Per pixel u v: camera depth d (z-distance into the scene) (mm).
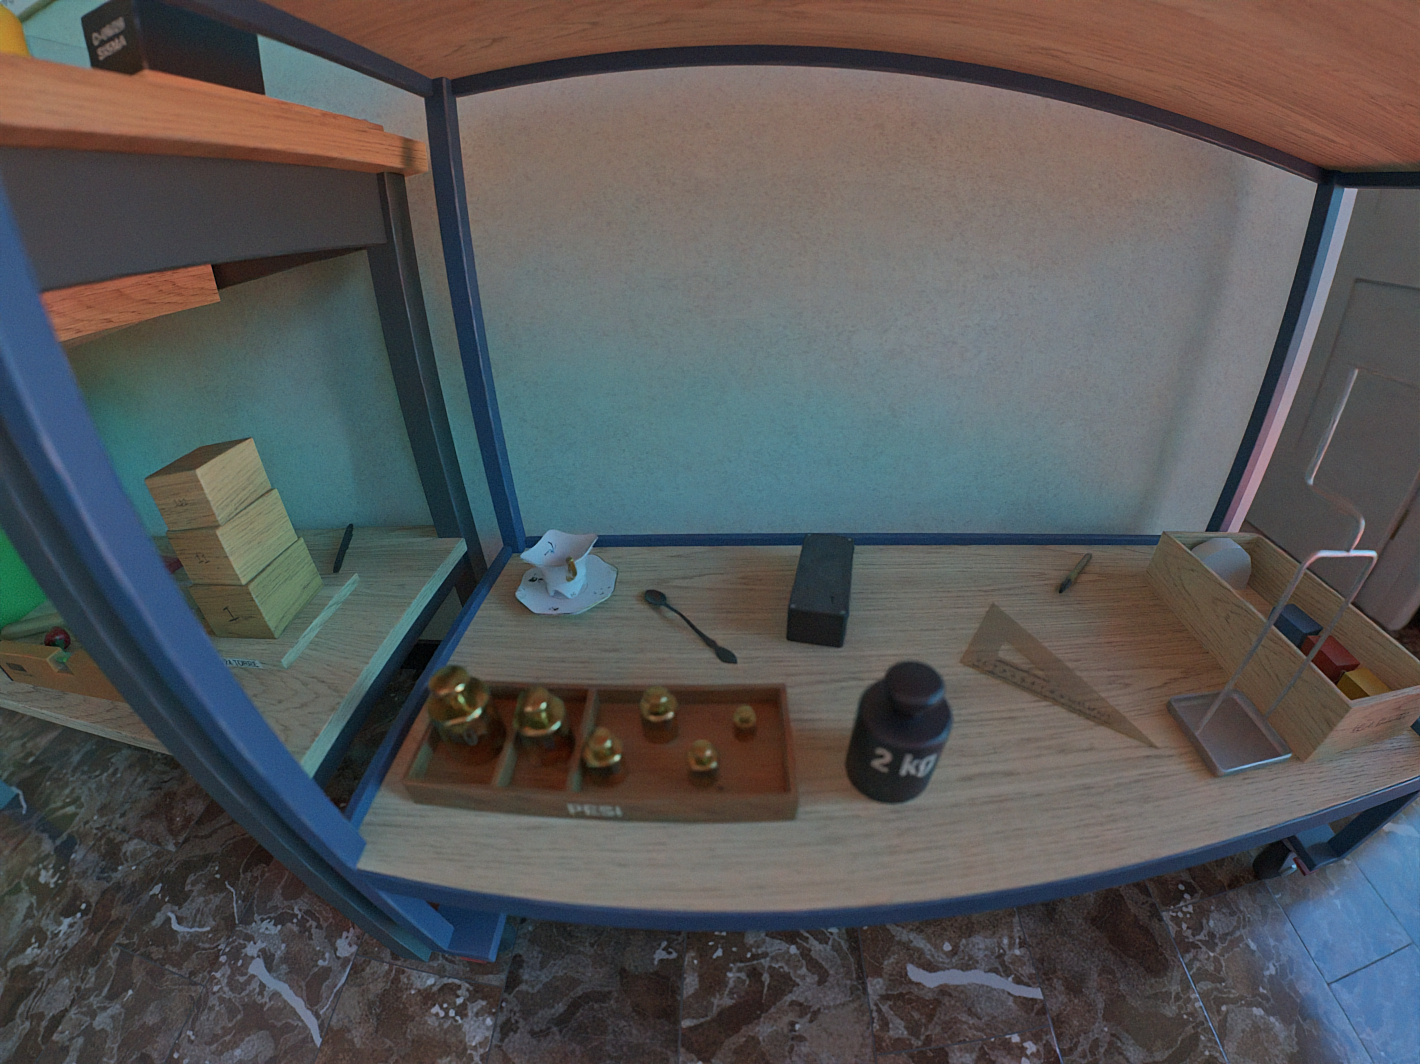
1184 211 458
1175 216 463
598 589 571
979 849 312
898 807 347
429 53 302
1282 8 153
